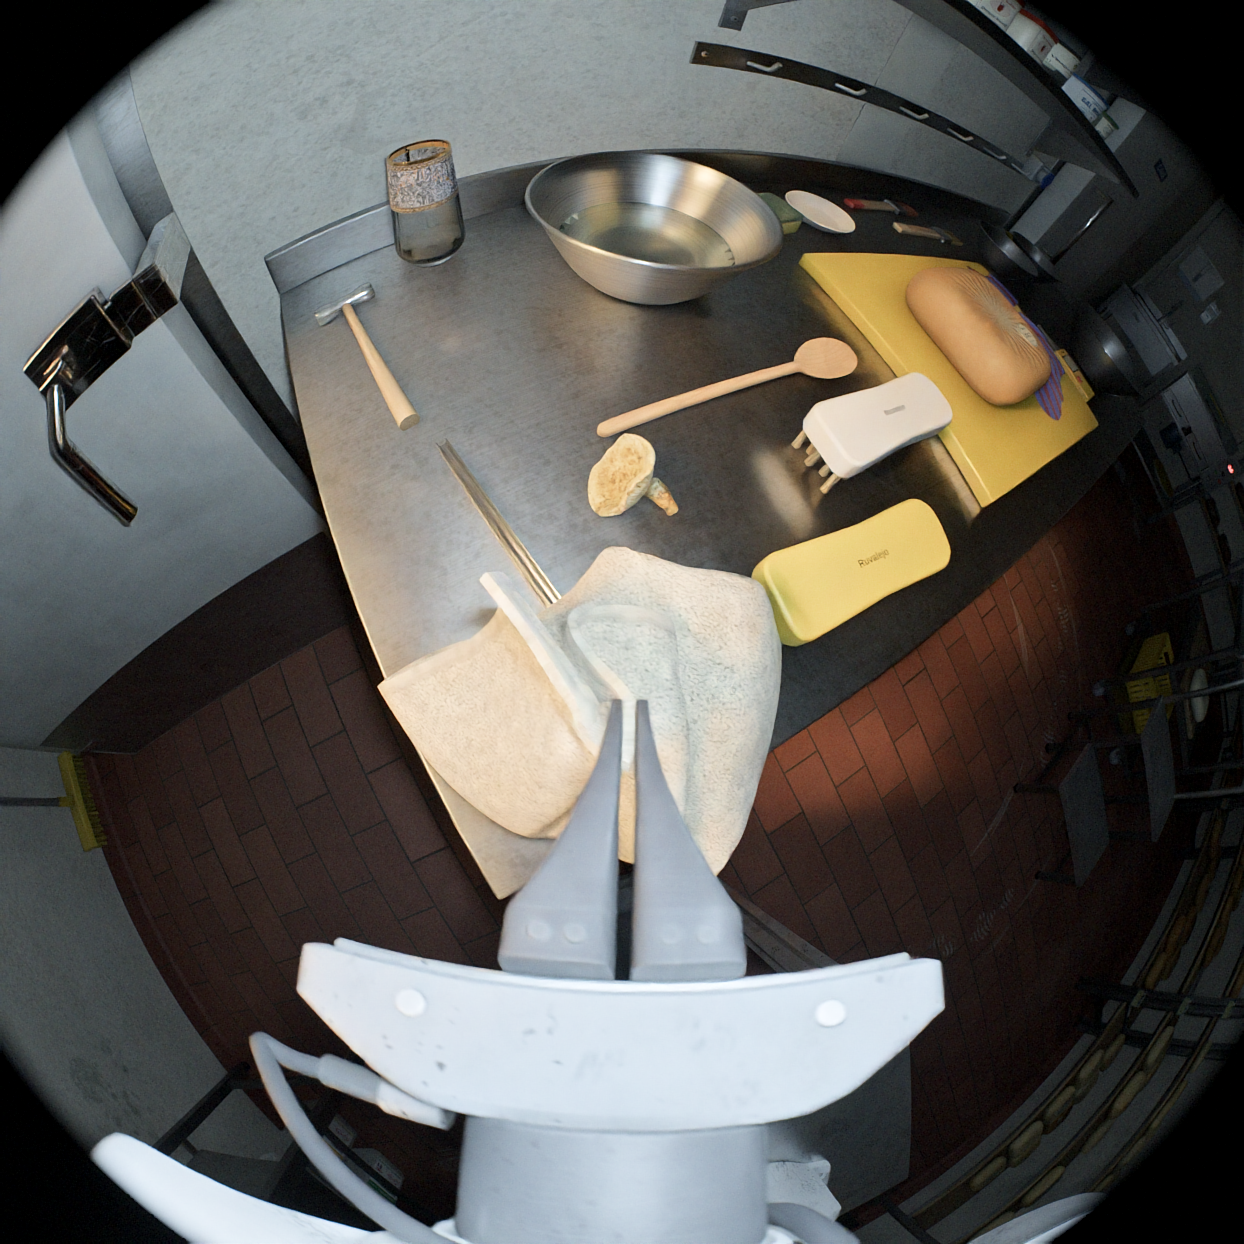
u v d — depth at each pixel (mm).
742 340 436
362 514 353
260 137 189
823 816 1236
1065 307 674
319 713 1122
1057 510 470
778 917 1164
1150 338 1270
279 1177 279
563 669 163
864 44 236
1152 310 1276
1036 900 1264
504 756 229
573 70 278
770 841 1205
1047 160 424
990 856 1275
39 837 533
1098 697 1490
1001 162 474
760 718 270
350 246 387
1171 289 990
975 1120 999
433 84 238
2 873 304
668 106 365
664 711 224
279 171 245
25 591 312
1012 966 1197
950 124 386
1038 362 396
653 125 394
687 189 400
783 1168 246
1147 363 1399
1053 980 1197
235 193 233
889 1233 580
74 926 507
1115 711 1182
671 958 81
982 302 406
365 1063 909
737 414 414
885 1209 764
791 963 474
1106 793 1409
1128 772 1270
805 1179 227
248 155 200
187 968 860
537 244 437
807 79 323
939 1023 1125
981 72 216
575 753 178
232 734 1068
